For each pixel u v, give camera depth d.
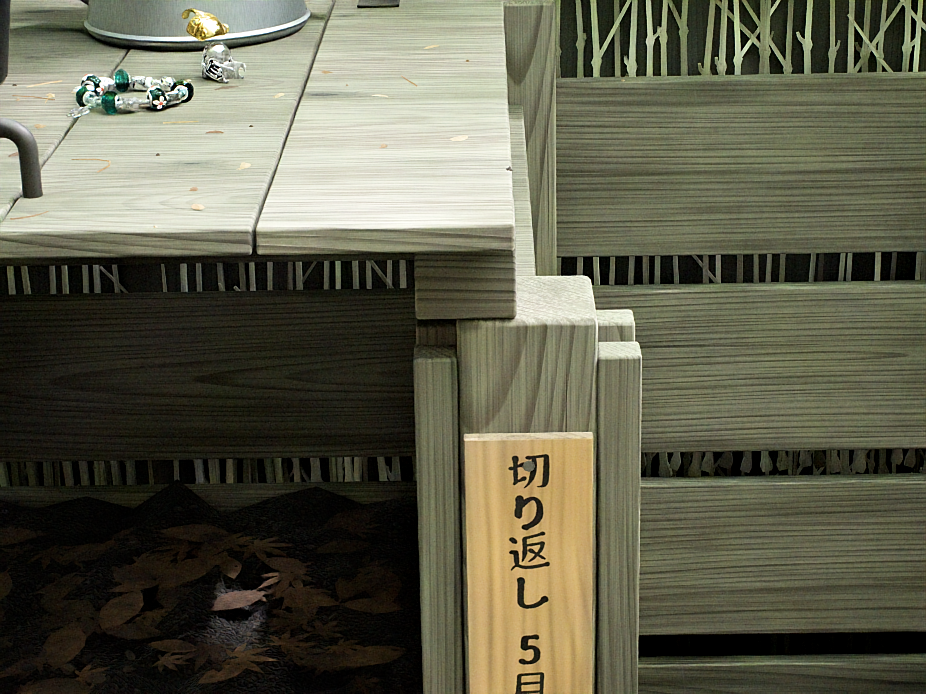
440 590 1.044
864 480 1.757
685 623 1.806
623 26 1.736
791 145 1.647
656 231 1.675
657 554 1.781
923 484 1.755
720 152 1.650
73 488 1.774
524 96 1.563
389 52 1.292
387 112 1.145
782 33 1.738
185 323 1.707
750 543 1.777
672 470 1.877
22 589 1.619
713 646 1.952
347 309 1.701
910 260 1.810
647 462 1.876
